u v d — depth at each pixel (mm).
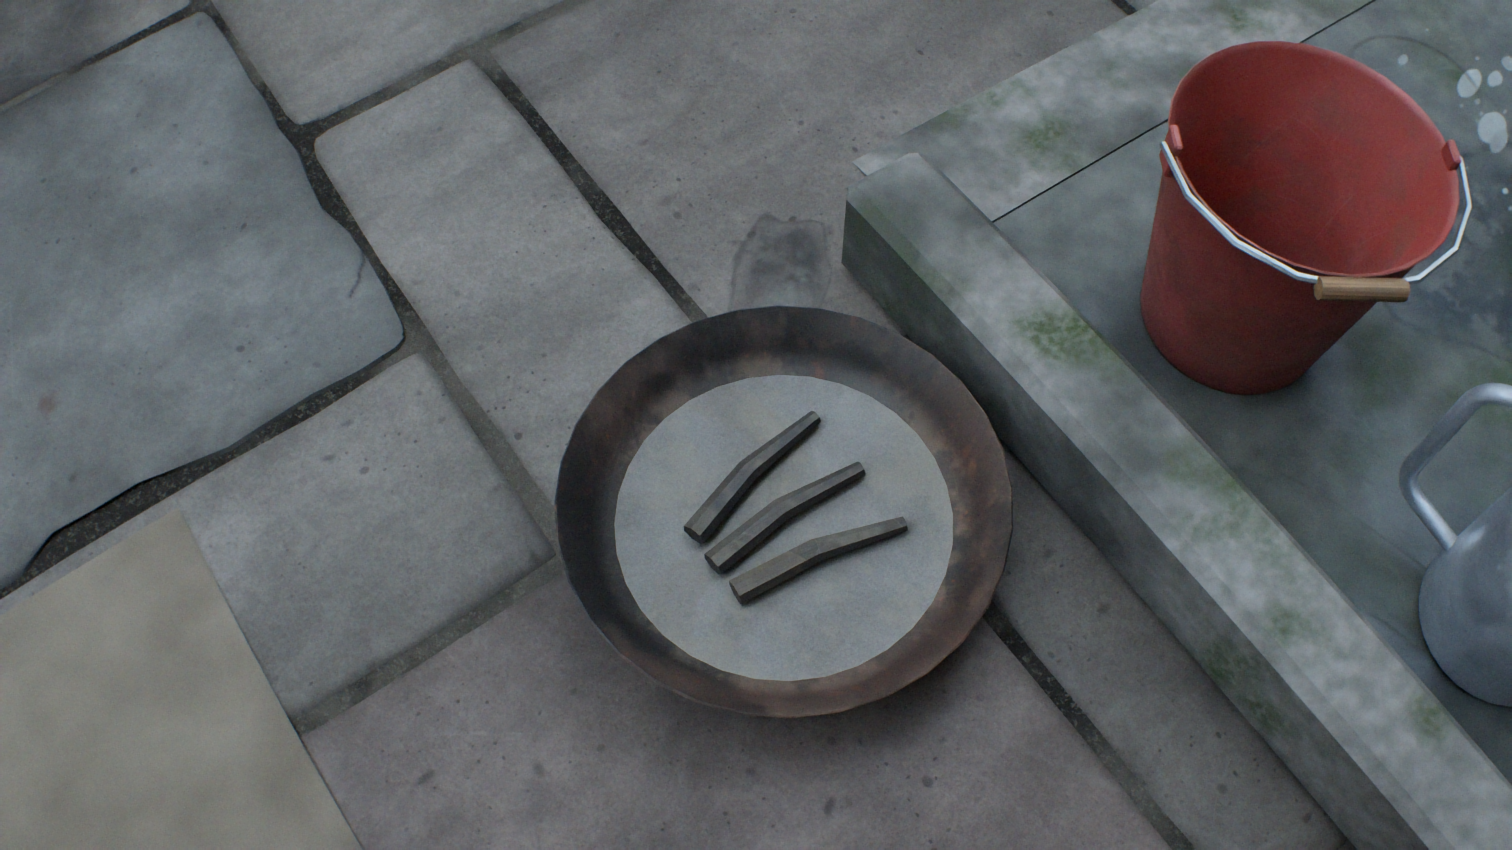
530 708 1119
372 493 1216
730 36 1511
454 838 1062
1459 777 962
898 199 1228
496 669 1136
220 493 1212
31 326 1302
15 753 1074
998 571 1086
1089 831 1072
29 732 1084
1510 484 1225
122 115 1449
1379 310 1324
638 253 1360
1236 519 1071
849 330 1209
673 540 1149
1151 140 1429
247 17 1527
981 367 1192
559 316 1315
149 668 1119
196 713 1100
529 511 1215
